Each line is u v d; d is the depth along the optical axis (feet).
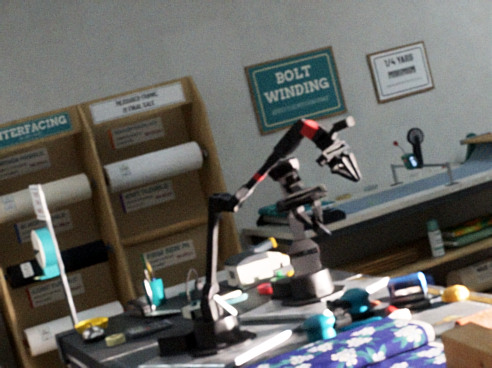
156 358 10.933
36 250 13.271
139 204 19.792
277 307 11.854
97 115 18.705
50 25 19.212
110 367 11.307
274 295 12.319
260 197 20.647
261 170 10.350
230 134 20.414
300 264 11.813
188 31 20.088
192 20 20.109
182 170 19.218
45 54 19.195
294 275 11.907
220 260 20.333
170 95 19.141
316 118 20.961
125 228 19.715
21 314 19.104
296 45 20.829
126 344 12.197
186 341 10.835
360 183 21.357
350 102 21.244
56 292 19.308
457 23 22.036
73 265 18.564
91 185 18.930
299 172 20.908
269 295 12.883
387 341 9.081
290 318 11.421
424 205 19.093
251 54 20.520
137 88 19.784
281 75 20.693
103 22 19.539
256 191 20.617
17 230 19.047
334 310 10.583
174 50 20.005
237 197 10.356
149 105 19.016
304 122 10.168
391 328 9.366
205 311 10.642
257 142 20.602
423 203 19.085
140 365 10.809
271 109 20.639
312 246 11.818
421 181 20.633
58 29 19.263
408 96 21.680
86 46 19.444
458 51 22.056
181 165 19.136
